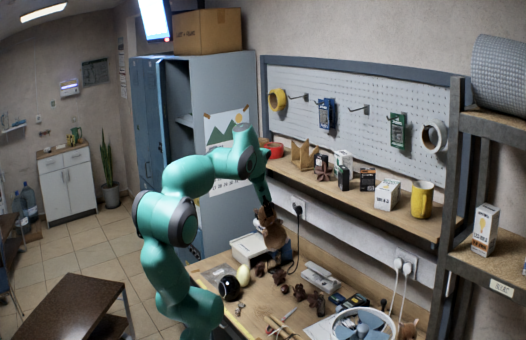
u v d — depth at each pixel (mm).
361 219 1842
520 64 848
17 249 3842
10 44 4182
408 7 1406
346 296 1865
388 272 1747
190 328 1261
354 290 1904
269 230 1654
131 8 4319
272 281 2020
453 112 1016
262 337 1639
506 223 1207
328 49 1823
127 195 5789
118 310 3287
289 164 1926
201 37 2108
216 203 2343
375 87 1586
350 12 1662
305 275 2010
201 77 2133
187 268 2157
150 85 2638
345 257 1982
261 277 2058
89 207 5076
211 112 2211
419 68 1381
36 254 4126
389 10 1486
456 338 1395
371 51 1611
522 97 863
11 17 2684
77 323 2353
